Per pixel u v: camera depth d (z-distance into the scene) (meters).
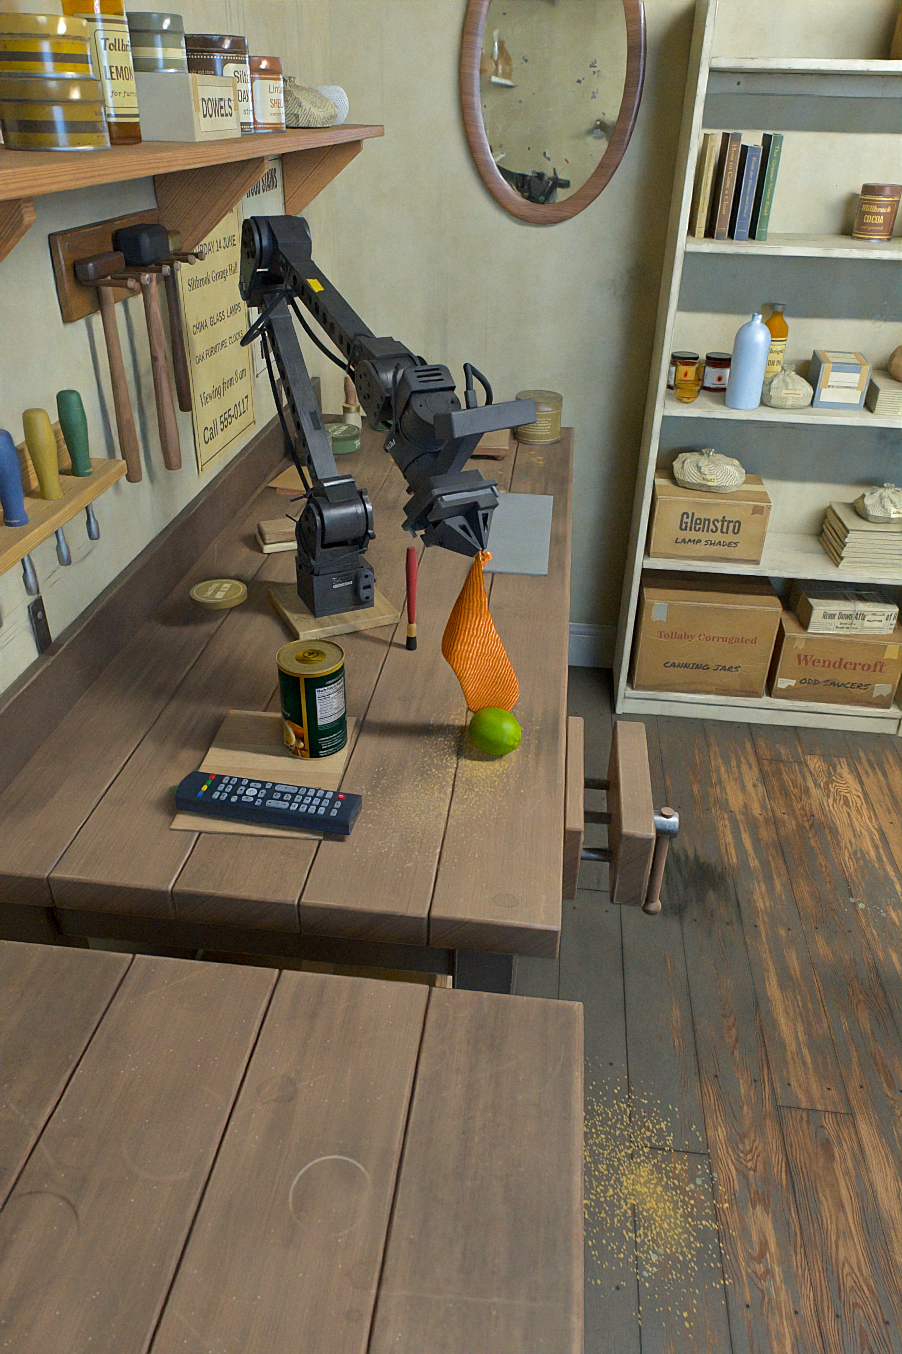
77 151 0.925
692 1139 1.699
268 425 2.030
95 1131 0.722
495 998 0.836
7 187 0.707
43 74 0.891
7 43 0.879
